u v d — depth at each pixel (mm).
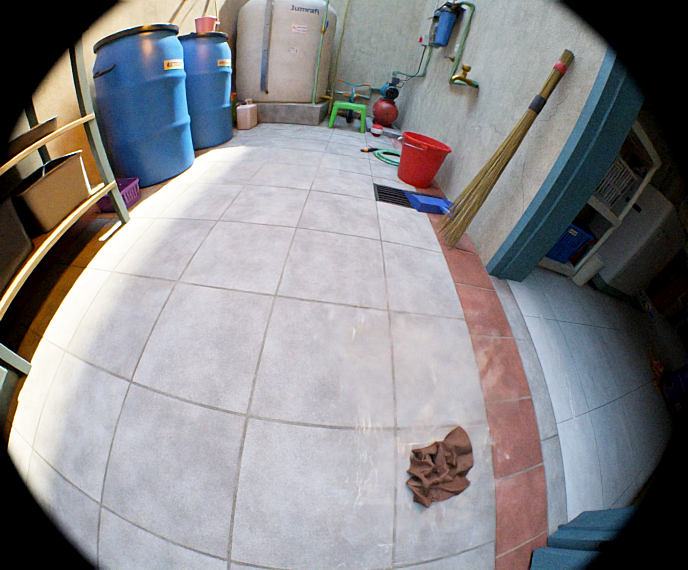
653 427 362
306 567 220
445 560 233
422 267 733
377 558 242
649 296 1499
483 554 230
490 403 466
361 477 346
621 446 346
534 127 485
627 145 422
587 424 422
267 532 255
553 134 414
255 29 1072
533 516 270
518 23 344
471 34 672
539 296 770
